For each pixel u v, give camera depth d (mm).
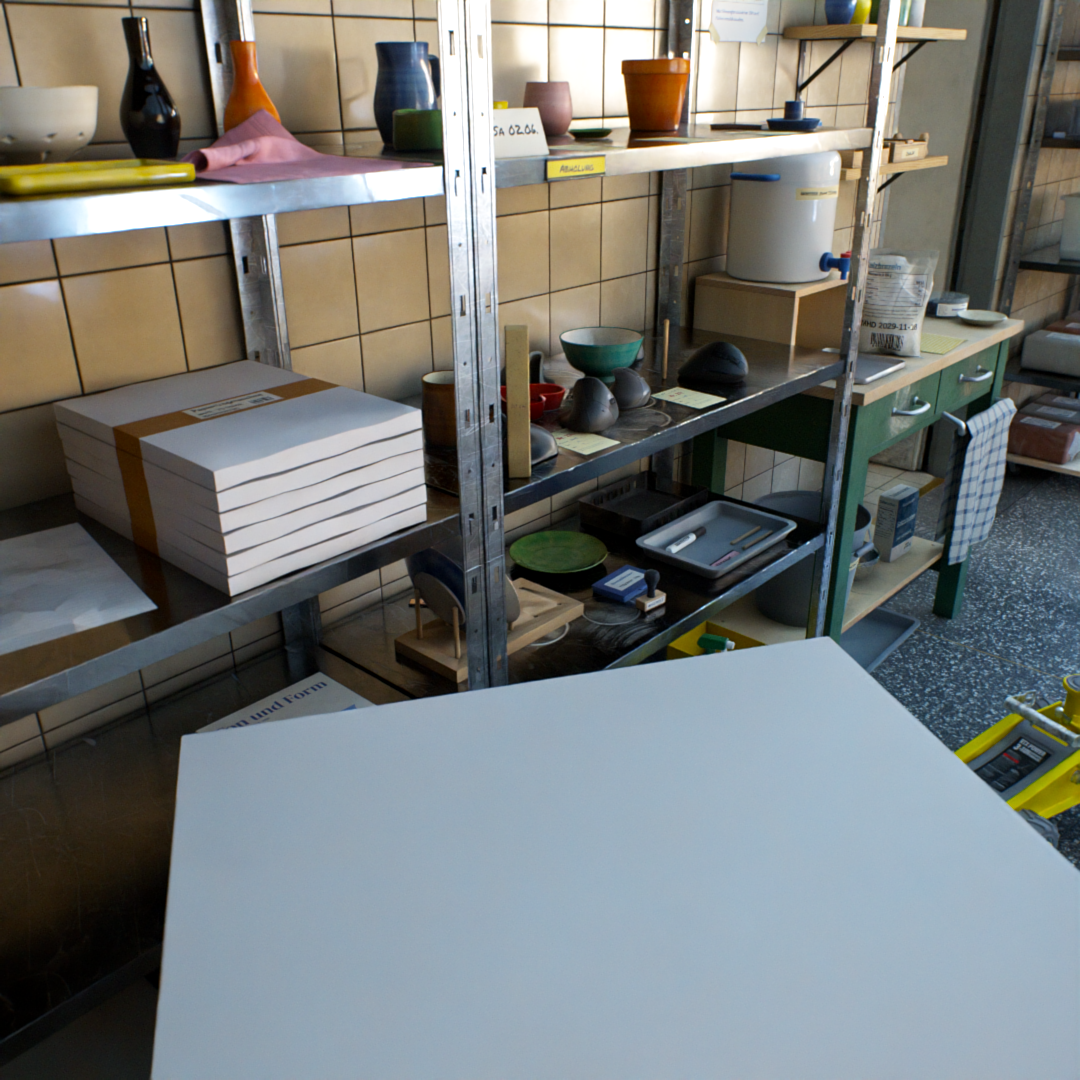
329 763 968
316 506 1109
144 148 1189
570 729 1015
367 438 1133
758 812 897
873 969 738
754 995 719
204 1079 663
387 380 1705
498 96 1711
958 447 2528
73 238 1269
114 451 1142
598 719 1030
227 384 1285
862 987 724
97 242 1292
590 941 765
